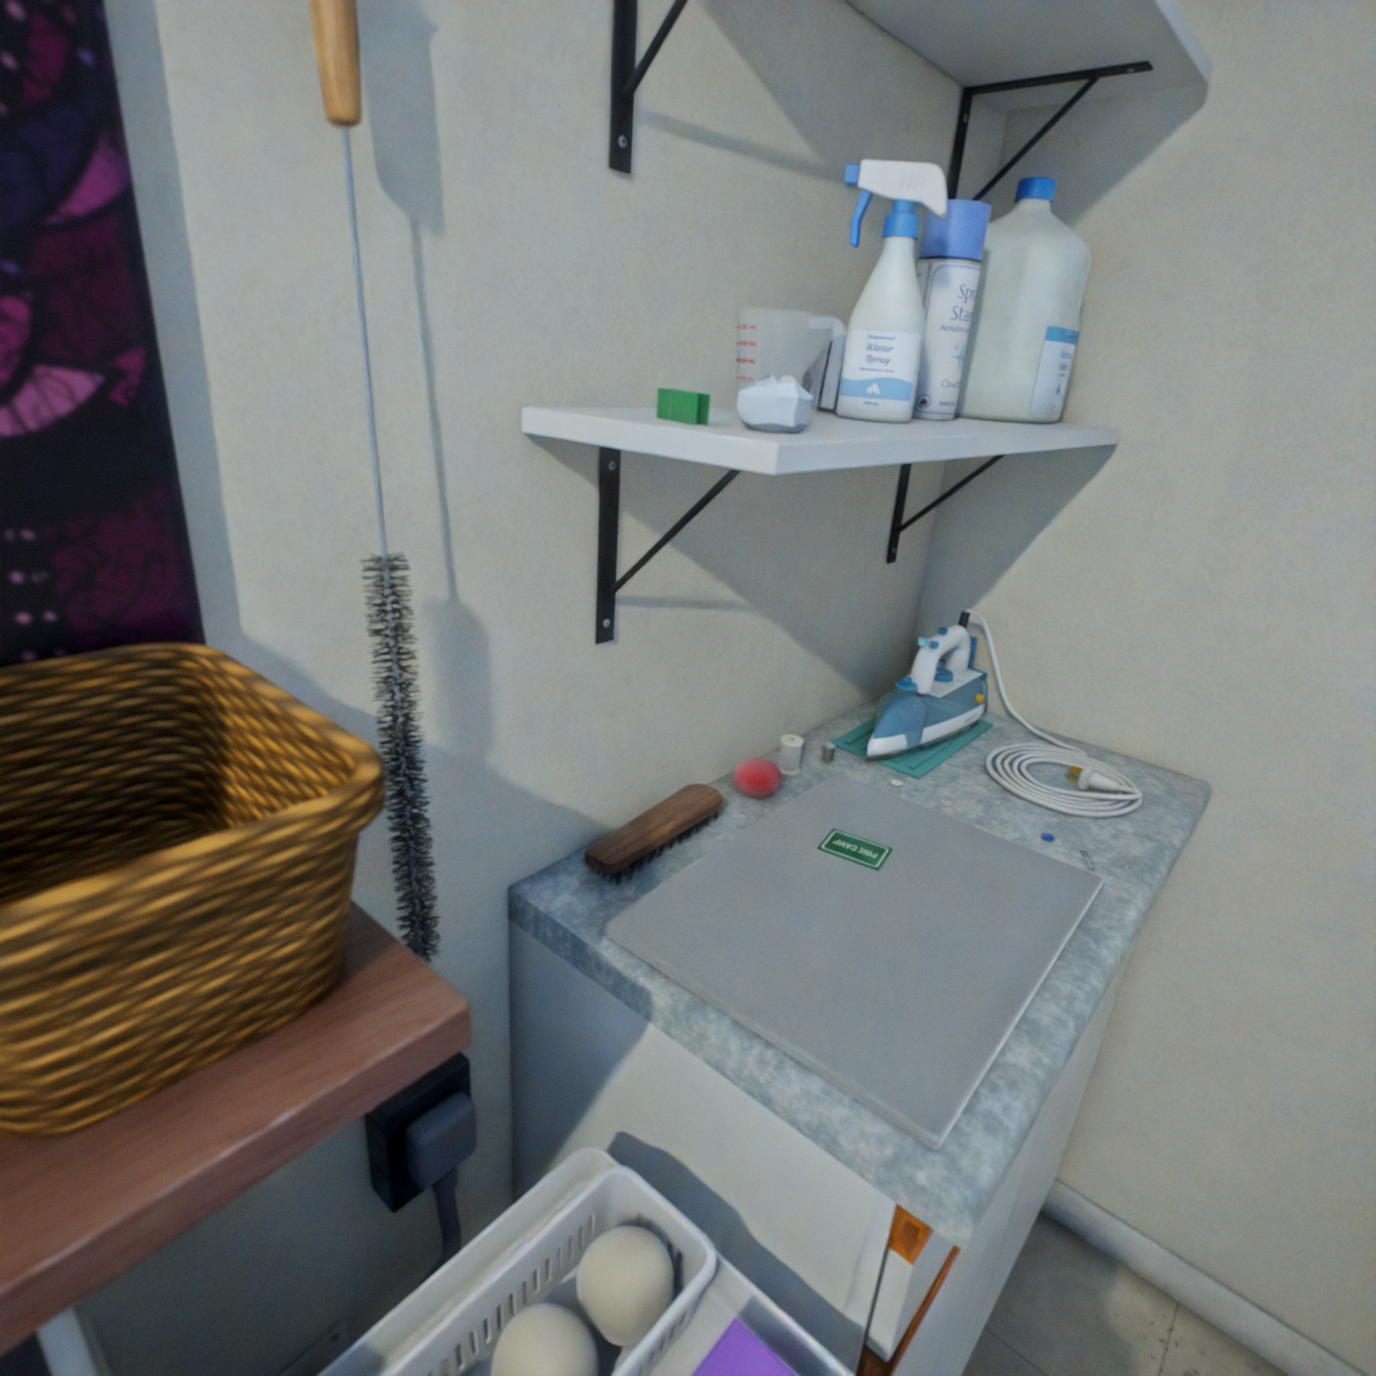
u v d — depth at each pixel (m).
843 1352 0.638
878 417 0.794
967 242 0.850
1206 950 1.206
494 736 0.731
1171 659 1.143
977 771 1.111
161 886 0.280
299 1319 0.758
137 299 0.428
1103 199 1.064
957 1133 0.574
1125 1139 1.361
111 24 0.402
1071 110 1.064
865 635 1.248
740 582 0.953
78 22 0.380
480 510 0.649
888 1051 0.624
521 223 0.603
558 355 0.663
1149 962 1.264
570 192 0.627
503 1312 0.558
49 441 0.417
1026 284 0.936
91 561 0.446
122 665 0.455
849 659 1.230
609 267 0.676
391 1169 0.736
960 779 1.085
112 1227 0.276
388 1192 0.749
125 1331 0.622
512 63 0.562
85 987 0.281
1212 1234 1.304
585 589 0.764
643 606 0.834
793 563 1.029
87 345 0.418
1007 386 0.977
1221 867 1.165
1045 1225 1.467
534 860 0.821
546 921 0.769
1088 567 1.184
